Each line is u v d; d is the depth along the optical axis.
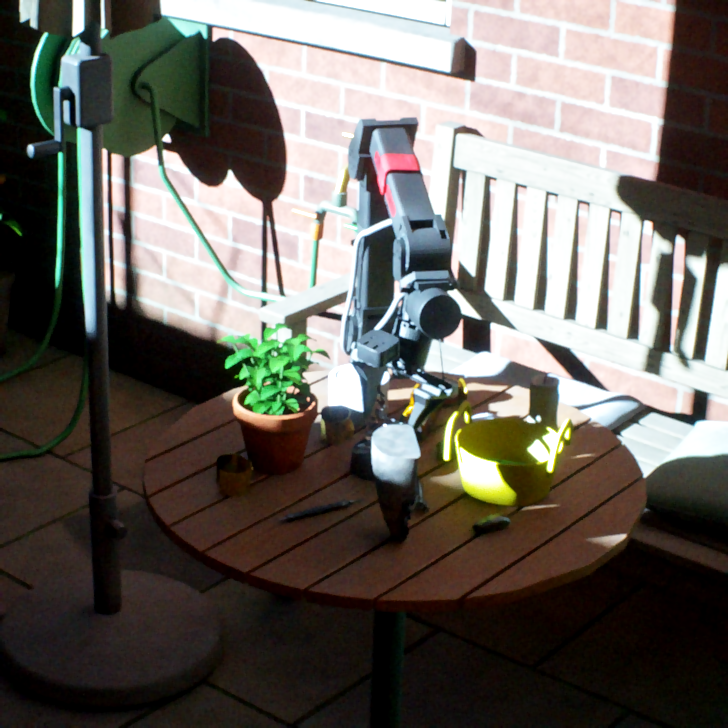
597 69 3.313
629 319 3.350
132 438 4.157
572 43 3.332
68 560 3.605
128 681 3.101
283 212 3.972
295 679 3.223
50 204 4.514
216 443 2.502
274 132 3.917
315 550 2.222
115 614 3.244
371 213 2.557
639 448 3.184
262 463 2.411
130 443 4.131
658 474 2.926
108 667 3.126
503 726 3.094
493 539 2.260
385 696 2.569
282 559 2.198
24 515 3.780
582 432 2.568
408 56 3.547
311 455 2.486
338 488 2.383
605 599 3.518
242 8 3.807
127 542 3.686
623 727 3.093
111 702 3.092
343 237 3.875
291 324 3.237
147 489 2.363
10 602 3.438
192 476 2.414
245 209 4.049
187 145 4.113
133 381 4.466
